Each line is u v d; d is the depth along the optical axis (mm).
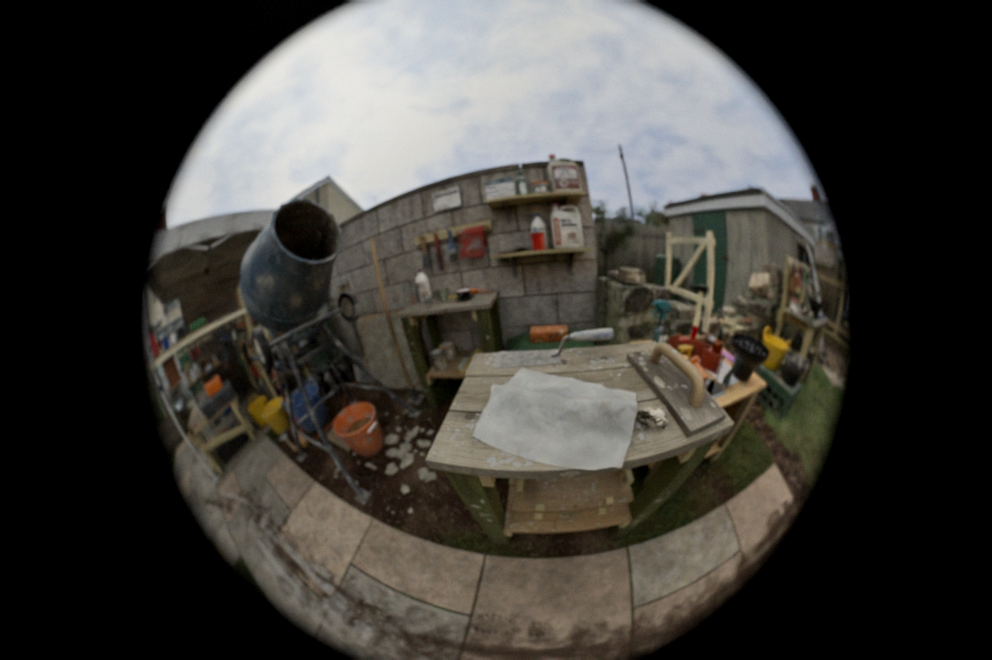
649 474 568
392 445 1065
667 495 272
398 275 1498
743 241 1057
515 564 418
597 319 1378
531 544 495
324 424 1192
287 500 463
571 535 497
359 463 897
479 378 486
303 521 398
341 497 642
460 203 1220
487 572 391
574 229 1044
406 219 1320
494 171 1111
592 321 1396
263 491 406
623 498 368
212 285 840
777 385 382
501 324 1514
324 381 1709
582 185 1061
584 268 1270
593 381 405
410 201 1263
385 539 486
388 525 562
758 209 616
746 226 922
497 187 1037
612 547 388
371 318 1662
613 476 447
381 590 234
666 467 282
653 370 363
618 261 4833
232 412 974
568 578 319
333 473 781
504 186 1028
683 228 2309
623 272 966
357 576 257
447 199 1219
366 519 562
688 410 231
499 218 1239
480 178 1148
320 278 697
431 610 202
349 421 1052
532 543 499
